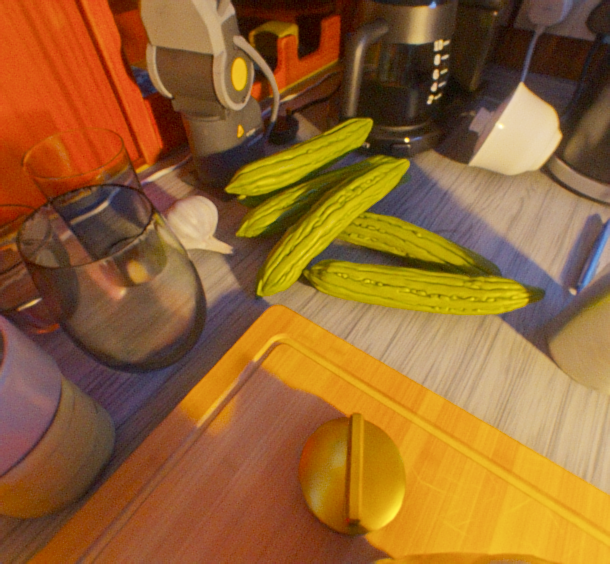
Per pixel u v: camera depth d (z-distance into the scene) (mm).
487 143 397
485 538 194
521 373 278
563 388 270
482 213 400
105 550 192
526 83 550
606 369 250
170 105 443
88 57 356
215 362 285
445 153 479
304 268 322
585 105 389
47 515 217
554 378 275
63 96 353
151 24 310
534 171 452
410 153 460
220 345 295
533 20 478
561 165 422
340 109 403
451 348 292
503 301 278
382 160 401
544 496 208
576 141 401
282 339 276
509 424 254
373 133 450
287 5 694
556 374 277
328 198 321
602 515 201
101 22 344
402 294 294
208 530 197
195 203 329
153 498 207
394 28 380
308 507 198
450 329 304
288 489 209
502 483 211
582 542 193
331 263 306
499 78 567
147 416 258
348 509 172
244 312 316
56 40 330
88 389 271
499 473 216
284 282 312
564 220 392
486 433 229
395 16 374
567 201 413
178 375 278
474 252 319
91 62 360
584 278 326
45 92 340
